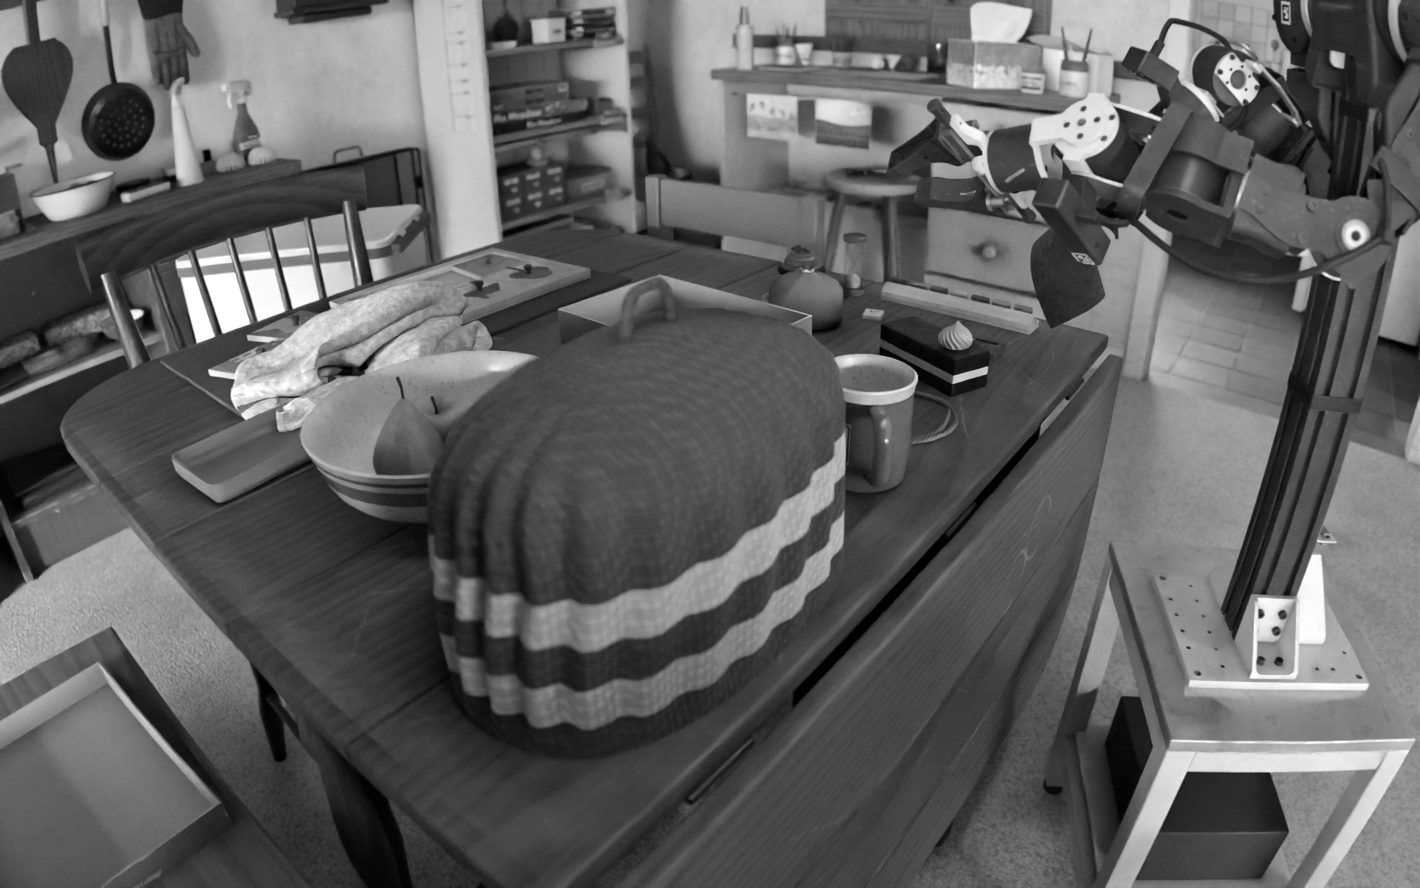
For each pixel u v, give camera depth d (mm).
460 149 2664
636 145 3461
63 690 853
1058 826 1234
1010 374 929
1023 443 821
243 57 2200
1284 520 815
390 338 922
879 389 748
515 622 449
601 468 429
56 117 1785
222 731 1433
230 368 972
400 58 2606
